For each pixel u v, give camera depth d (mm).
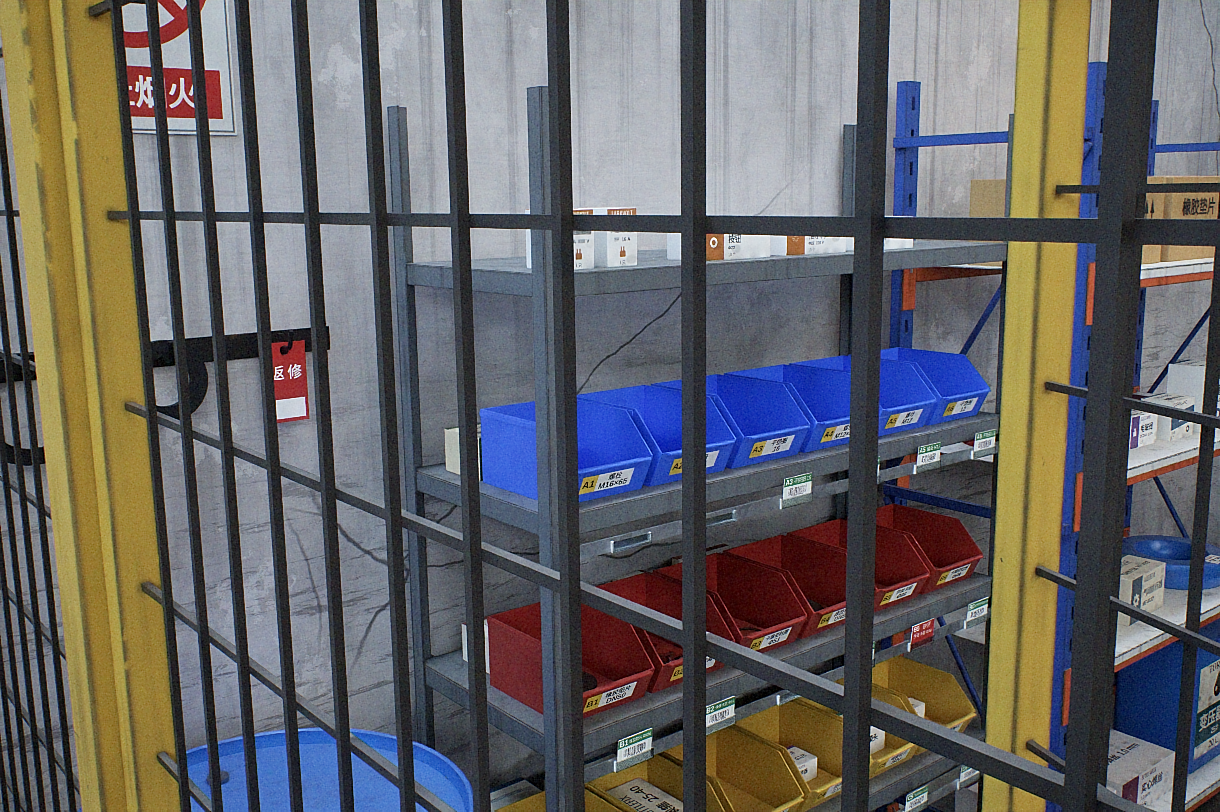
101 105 593
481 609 358
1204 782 3193
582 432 2001
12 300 1660
